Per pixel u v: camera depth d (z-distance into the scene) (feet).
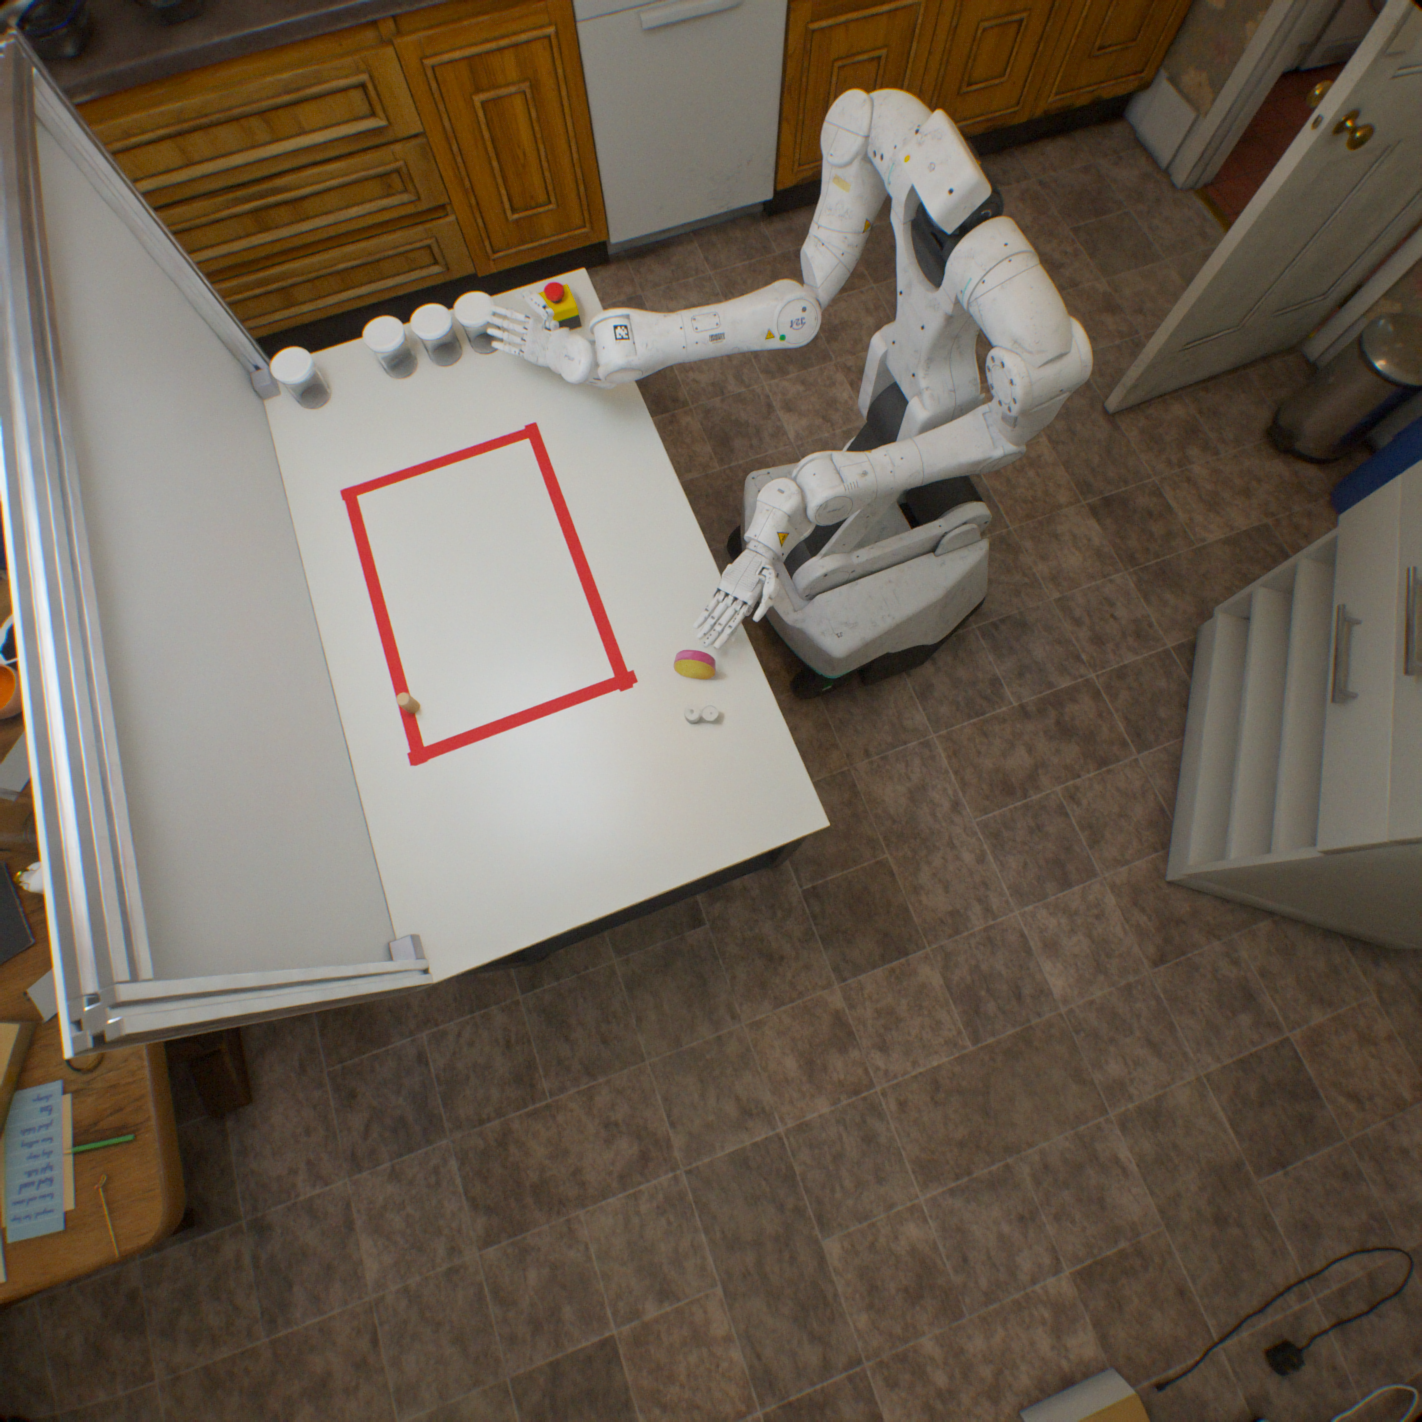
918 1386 5.253
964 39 7.222
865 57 7.021
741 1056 5.919
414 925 3.814
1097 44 7.735
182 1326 5.401
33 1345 5.354
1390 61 4.487
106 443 2.852
